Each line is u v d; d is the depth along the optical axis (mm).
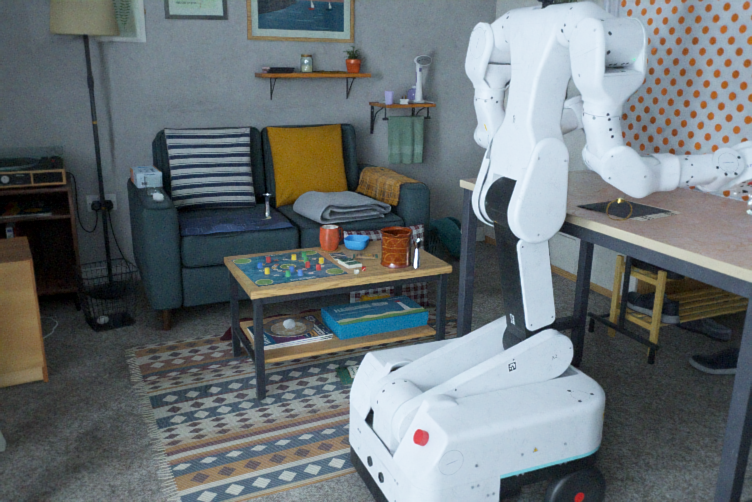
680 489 2008
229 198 3448
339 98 3990
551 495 1782
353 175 3857
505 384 1803
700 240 1614
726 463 1509
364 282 2511
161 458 2126
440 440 1591
